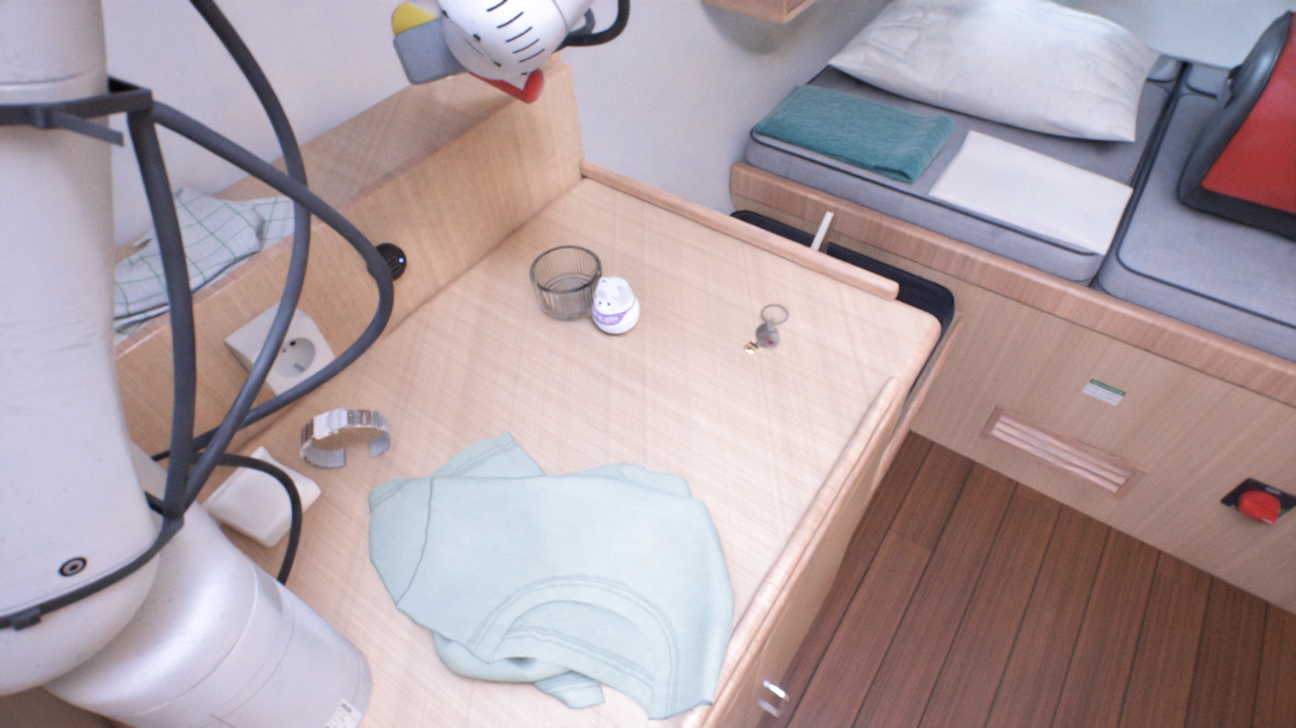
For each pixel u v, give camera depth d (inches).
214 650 13.35
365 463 24.48
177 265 9.41
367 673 19.50
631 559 21.20
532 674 18.80
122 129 25.38
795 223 56.07
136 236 26.70
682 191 53.81
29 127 6.92
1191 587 54.68
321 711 17.15
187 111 26.78
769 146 53.94
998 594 54.61
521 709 19.18
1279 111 39.46
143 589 10.99
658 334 28.22
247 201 26.49
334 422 22.93
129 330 22.46
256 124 28.77
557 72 30.94
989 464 61.77
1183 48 62.00
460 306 29.48
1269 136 40.27
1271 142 40.39
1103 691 49.88
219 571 13.68
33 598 9.42
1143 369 46.78
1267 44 41.34
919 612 53.81
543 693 19.44
